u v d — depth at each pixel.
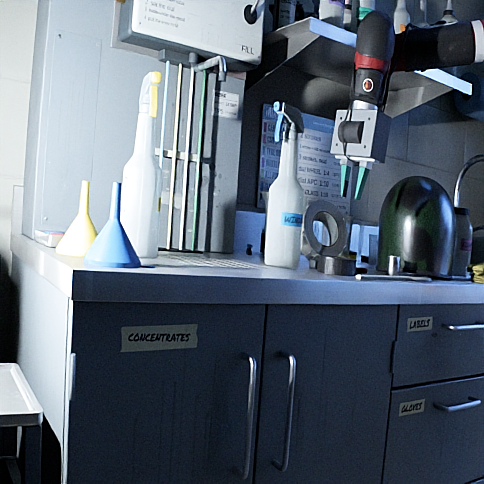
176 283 0.953
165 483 0.982
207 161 1.512
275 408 1.104
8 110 1.391
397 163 2.173
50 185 1.289
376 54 1.259
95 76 1.329
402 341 1.296
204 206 1.516
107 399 0.913
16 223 1.402
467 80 2.243
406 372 1.313
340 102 1.993
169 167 1.453
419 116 2.229
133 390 0.938
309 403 1.151
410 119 2.200
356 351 1.215
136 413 0.943
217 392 1.028
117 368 0.920
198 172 1.456
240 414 1.059
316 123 1.929
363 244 2.067
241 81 1.553
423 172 2.263
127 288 0.906
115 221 0.974
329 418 1.185
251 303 1.039
